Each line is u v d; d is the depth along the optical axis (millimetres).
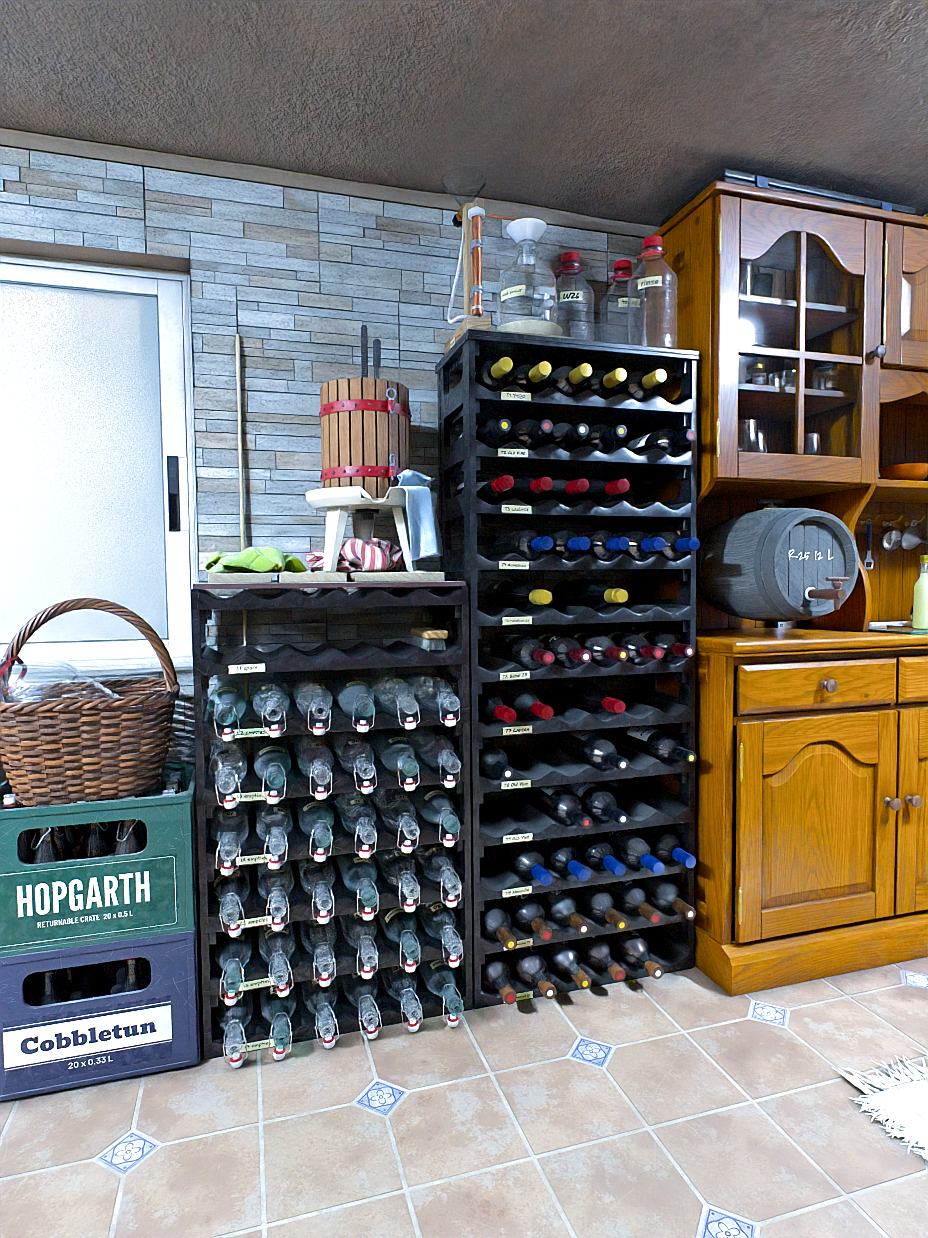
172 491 1803
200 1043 1540
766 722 1742
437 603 1613
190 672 1758
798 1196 1162
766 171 1807
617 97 1537
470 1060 1503
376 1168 1227
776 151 1726
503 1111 1357
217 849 1451
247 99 1528
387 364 1860
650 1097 1389
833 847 1821
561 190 1885
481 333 1607
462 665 1639
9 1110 1373
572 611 1752
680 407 1767
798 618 1802
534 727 1695
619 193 1890
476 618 1641
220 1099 1396
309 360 1805
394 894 1621
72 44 1352
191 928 1472
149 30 1327
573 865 1705
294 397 1797
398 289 1861
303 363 1800
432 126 1611
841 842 1828
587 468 1868
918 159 1769
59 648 1748
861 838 1846
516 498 1660
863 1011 1659
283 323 1780
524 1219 1125
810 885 1806
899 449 2312
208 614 1555
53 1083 1413
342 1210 1145
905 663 1858
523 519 1893
